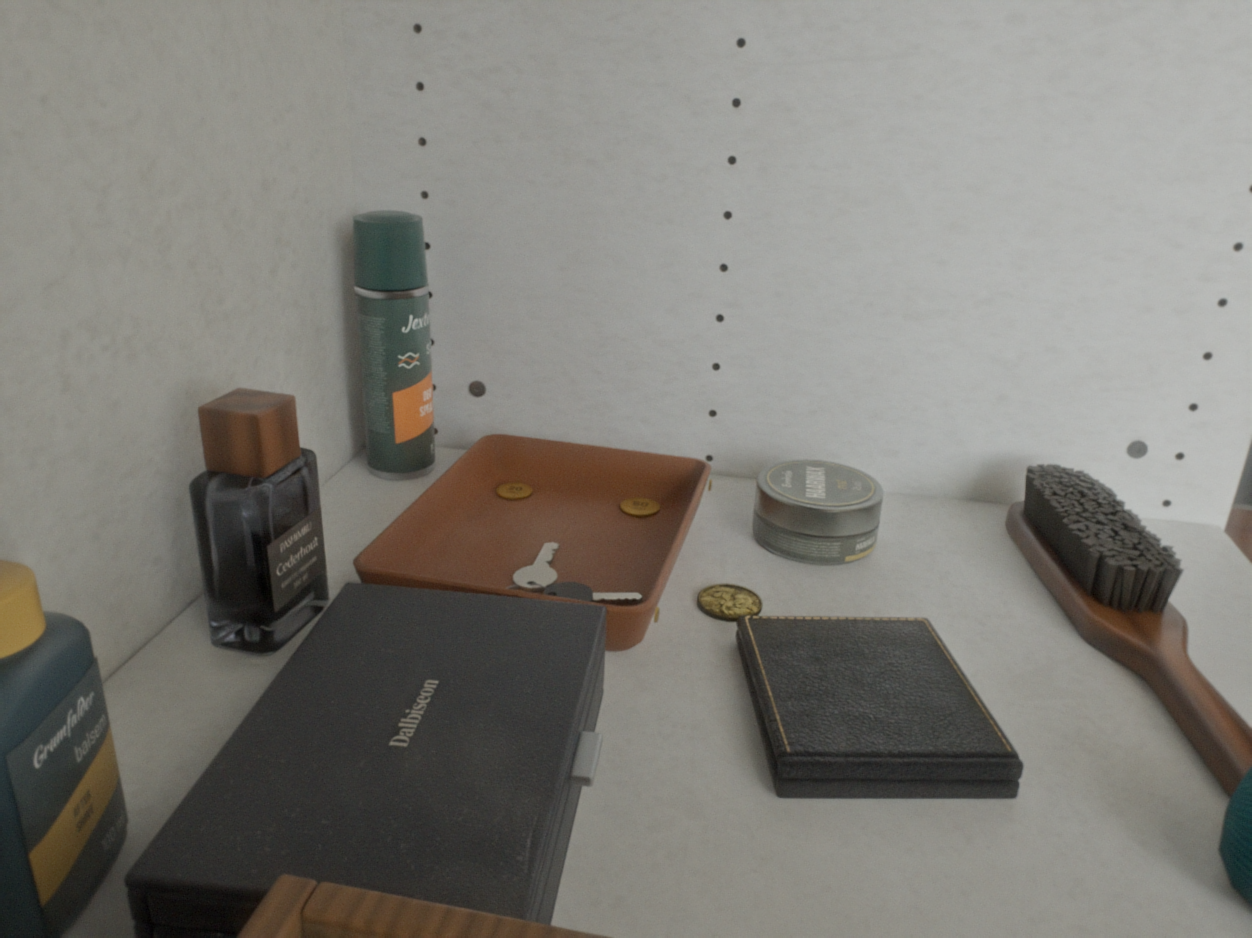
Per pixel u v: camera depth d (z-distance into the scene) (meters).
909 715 0.414
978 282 0.606
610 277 0.642
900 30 0.562
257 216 0.535
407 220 0.600
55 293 0.394
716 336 0.645
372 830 0.306
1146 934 0.340
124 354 0.439
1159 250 0.583
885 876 0.358
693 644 0.489
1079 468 0.640
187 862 0.292
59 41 0.384
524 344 0.669
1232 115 0.552
